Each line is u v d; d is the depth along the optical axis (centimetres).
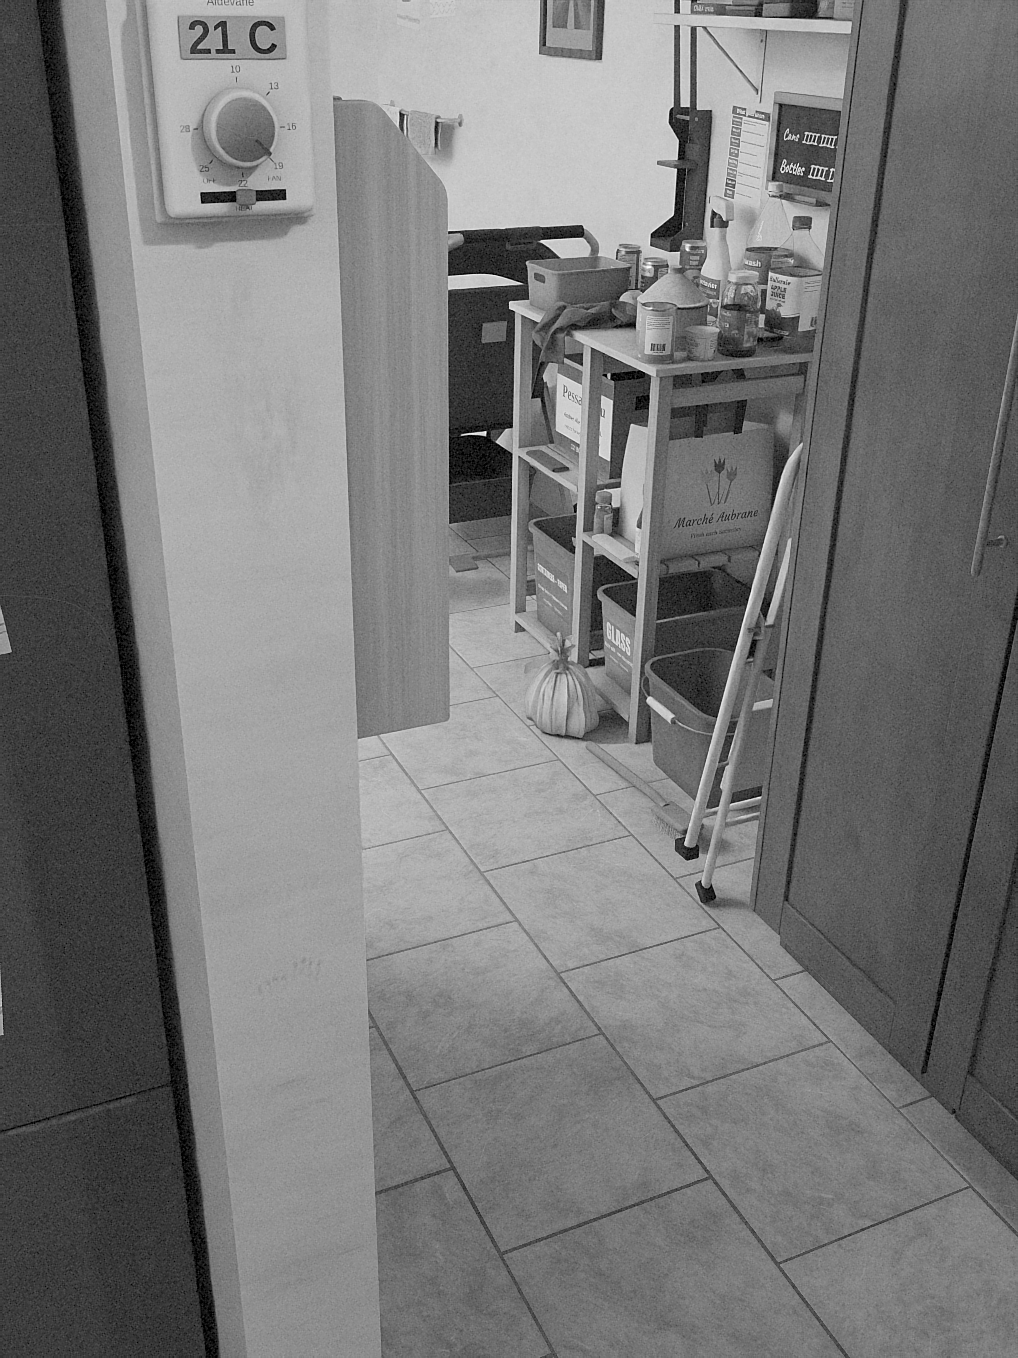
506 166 419.5
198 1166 125.9
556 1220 193.8
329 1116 109.3
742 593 330.9
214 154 73.2
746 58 301.3
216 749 91.1
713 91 314.6
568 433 340.3
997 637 173.9
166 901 113.0
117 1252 124.6
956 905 191.2
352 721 94.7
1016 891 179.9
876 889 208.0
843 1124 211.1
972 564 169.8
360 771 304.1
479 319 363.5
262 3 71.4
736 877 269.8
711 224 312.3
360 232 82.1
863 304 186.9
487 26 414.6
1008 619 171.6
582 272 317.8
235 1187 108.3
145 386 79.3
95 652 99.6
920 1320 180.0
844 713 207.6
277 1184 110.1
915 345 179.3
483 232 335.4
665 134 336.0
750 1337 177.4
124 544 98.7
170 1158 122.5
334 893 100.2
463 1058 222.9
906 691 193.3
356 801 97.6
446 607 95.6
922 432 181.0
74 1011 111.8
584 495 318.2
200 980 102.4
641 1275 185.7
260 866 96.5
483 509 397.1
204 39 70.8
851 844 211.9
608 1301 181.9
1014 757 174.9
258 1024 102.4
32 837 103.6
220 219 76.4
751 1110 213.5
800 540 208.9
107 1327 127.9
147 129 73.1
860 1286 184.6
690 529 306.4
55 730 100.8
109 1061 115.3
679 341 288.0
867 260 184.2
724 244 309.4
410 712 98.0
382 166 81.0
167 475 81.9
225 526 84.8
